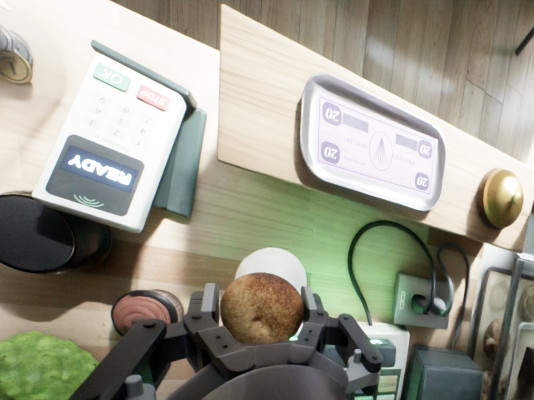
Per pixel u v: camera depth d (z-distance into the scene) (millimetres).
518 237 496
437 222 419
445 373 533
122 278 380
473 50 1399
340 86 321
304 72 308
